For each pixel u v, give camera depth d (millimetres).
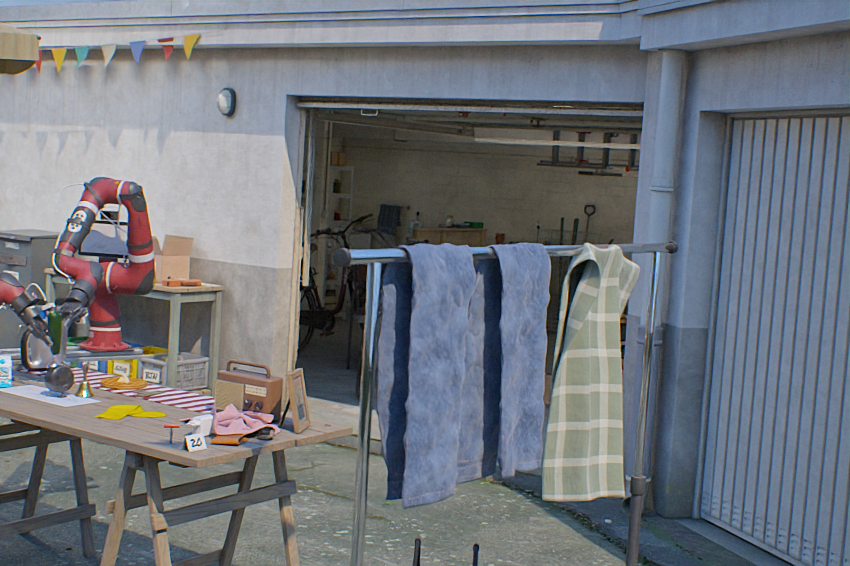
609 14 6314
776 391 5581
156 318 8650
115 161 8838
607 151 11976
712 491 6050
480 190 15670
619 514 6159
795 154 5494
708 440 6078
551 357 11471
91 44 8627
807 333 5388
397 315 2327
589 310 2856
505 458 2565
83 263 4859
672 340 6115
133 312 8785
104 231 5329
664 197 6051
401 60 7343
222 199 8238
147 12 8242
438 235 14406
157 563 3874
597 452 2919
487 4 6698
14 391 4524
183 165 8440
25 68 5761
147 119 8630
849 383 5110
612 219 14613
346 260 2129
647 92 6418
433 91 7217
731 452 5890
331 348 11153
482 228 15128
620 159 14524
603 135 12065
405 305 2349
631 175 11850
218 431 4058
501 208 15499
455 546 5447
